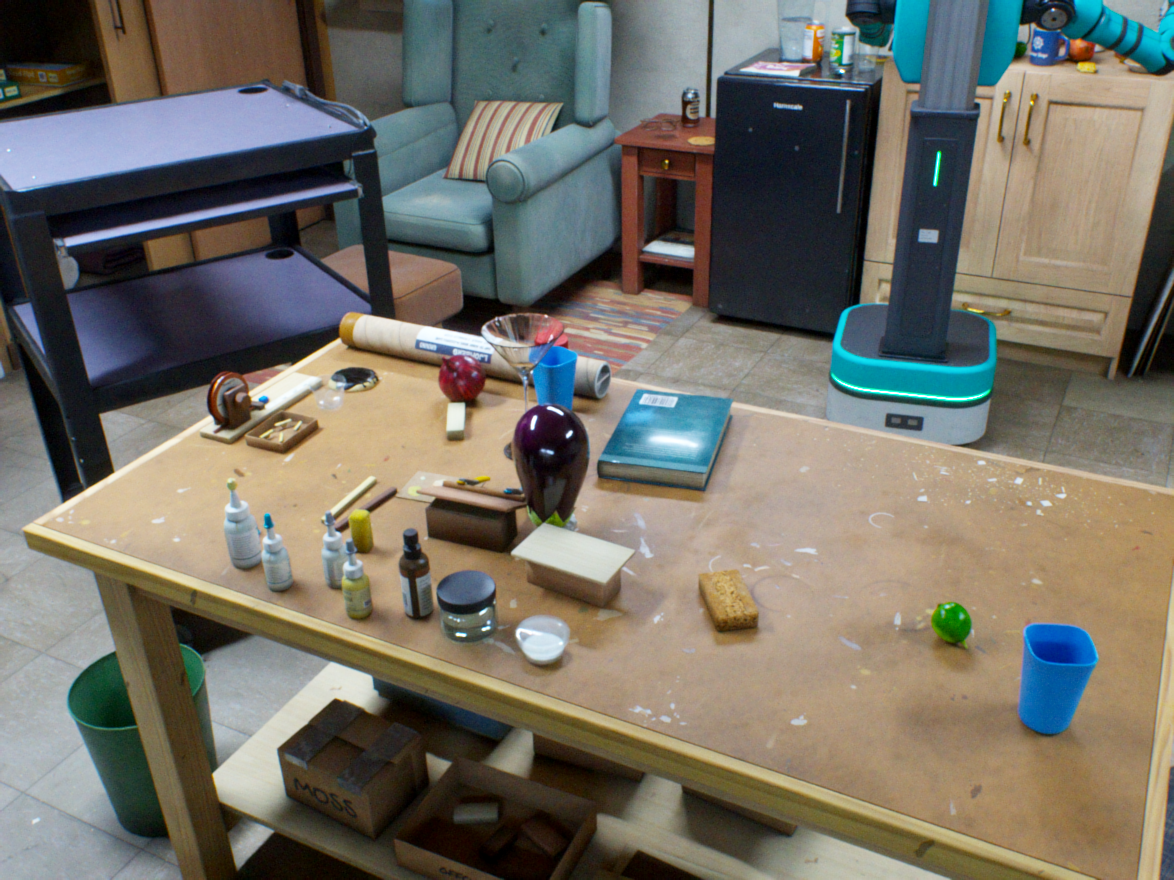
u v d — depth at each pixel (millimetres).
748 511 1540
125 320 2405
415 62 4111
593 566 1351
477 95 4240
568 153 3752
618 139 3954
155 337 2324
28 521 2974
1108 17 2798
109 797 2030
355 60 4821
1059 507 1531
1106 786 1101
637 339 3884
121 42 3982
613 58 4289
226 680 2412
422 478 1630
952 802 1088
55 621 2601
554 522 1442
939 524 1502
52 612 2631
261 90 2575
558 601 1376
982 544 1460
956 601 1358
